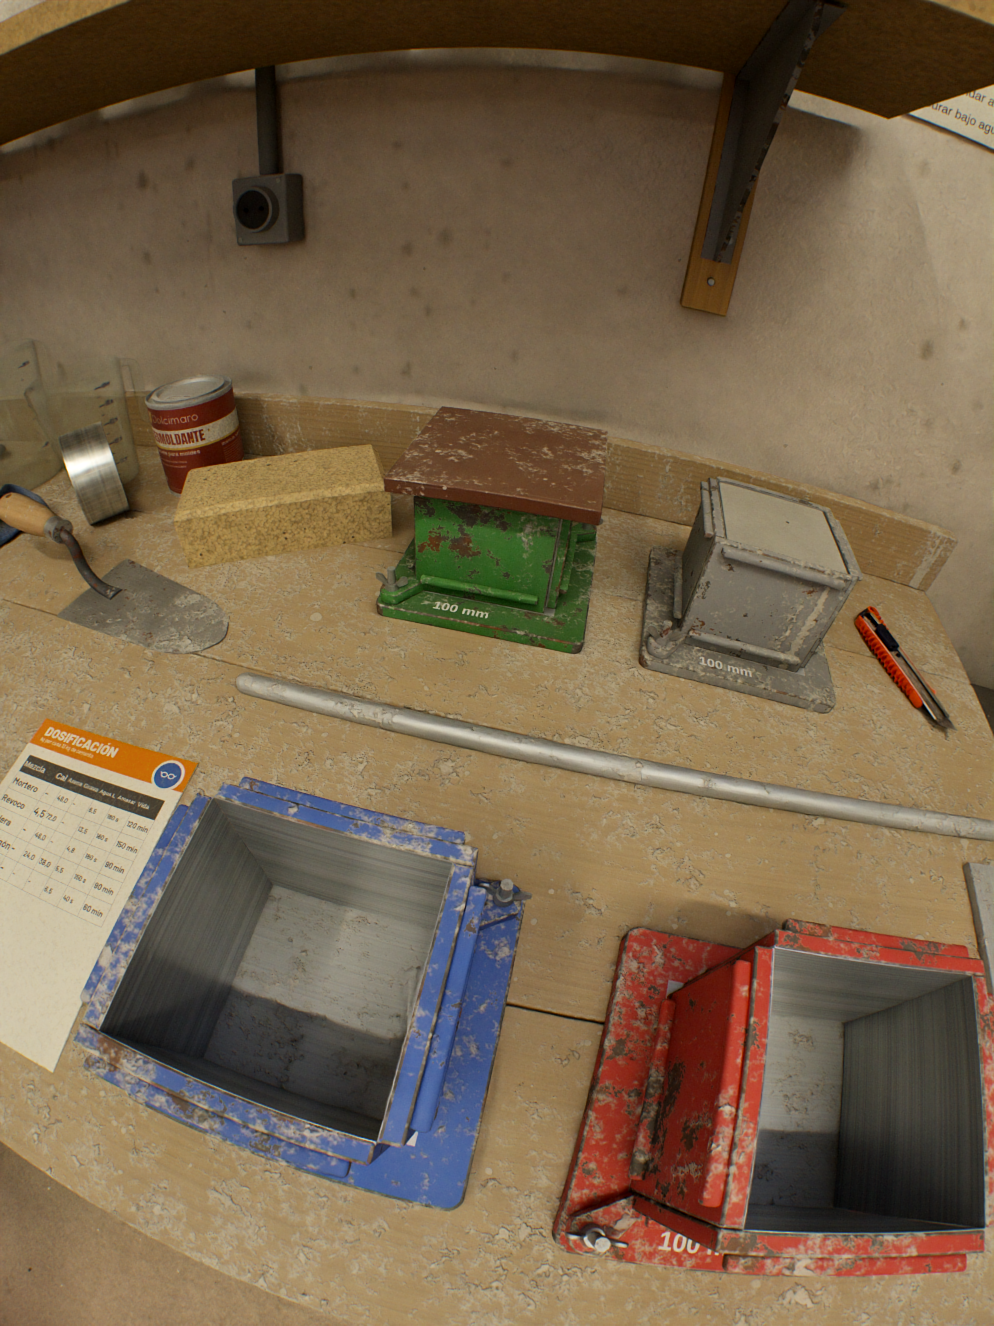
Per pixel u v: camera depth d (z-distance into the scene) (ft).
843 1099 0.658
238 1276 0.474
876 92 0.728
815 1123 0.641
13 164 1.342
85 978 0.753
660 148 1.166
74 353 2.015
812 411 1.610
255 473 1.609
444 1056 0.485
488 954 0.853
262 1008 0.750
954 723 1.335
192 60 0.897
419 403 1.956
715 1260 0.503
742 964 0.562
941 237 1.078
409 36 0.902
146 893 0.561
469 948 0.570
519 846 1.040
